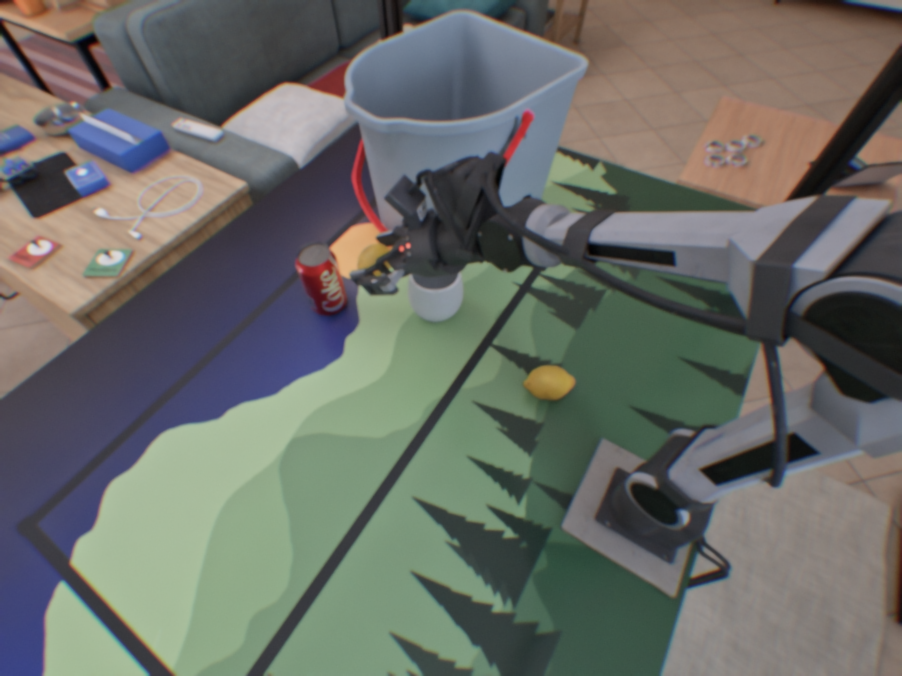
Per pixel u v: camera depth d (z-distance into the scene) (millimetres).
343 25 2005
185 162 1102
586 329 743
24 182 1066
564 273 814
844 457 288
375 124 636
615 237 337
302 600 532
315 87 1880
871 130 690
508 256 435
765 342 257
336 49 2026
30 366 1666
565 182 960
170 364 726
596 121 2484
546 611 520
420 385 692
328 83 1907
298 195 960
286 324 765
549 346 726
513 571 544
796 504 1316
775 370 262
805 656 1113
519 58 800
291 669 495
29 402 693
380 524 578
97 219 990
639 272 810
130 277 906
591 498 579
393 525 577
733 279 278
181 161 1105
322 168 1011
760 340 260
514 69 818
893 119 2419
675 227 307
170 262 980
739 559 1238
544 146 784
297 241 880
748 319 257
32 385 710
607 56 2905
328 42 1954
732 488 380
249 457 634
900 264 213
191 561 560
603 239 345
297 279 823
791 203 277
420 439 642
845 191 1416
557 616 516
